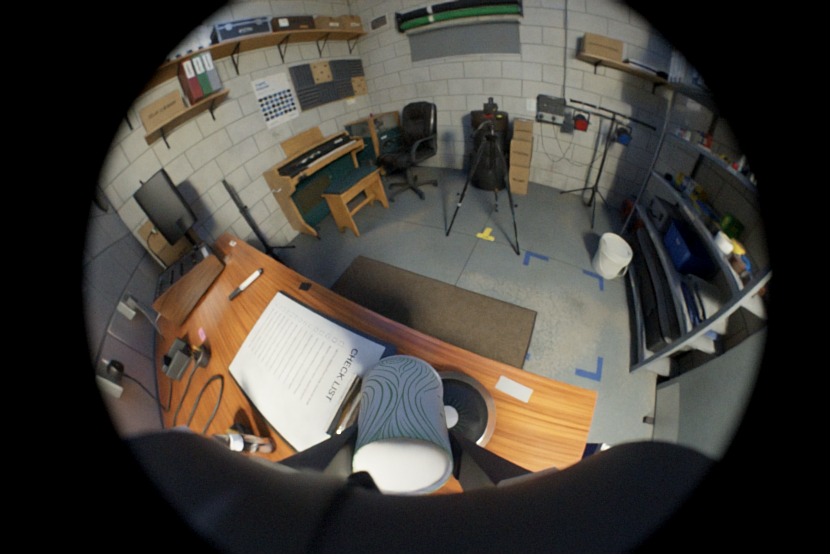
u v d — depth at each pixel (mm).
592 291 1257
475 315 1295
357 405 232
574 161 1817
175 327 377
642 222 1350
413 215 2071
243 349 304
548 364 1022
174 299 339
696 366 488
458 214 1991
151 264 645
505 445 188
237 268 495
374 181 1999
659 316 728
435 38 1277
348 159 2121
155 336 367
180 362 259
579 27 595
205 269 436
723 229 331
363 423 99
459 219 1937
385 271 1626
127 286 303
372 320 325
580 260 1452
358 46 1538
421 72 1727
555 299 1277
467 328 1248
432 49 1411
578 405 196
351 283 1596
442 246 1727
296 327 326
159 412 181
